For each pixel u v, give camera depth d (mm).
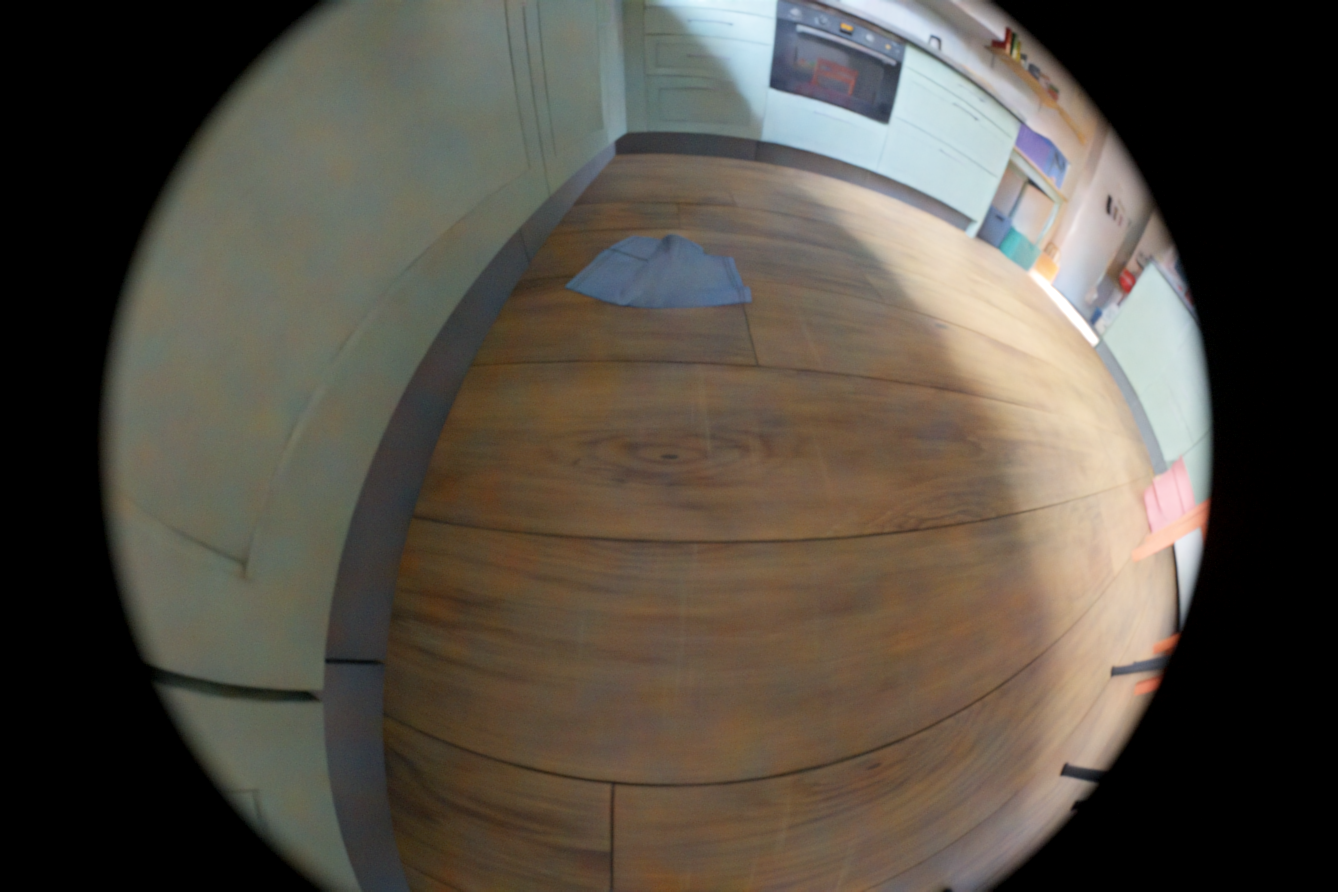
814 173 1060
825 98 689
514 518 258
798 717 173
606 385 333
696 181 782
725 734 170
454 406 322
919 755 131
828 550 241
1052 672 118
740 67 646
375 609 185
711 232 546
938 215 1030
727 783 148
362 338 132
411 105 93
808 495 268
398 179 119
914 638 193
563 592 227
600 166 863
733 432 302
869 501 263
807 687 185
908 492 266
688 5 407
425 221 160
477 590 224
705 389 330
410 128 105
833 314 411
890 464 283
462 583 226
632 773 154
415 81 81
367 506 194
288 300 75
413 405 253
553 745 164
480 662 194
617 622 217
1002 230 949
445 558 236
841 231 619
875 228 683
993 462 280
